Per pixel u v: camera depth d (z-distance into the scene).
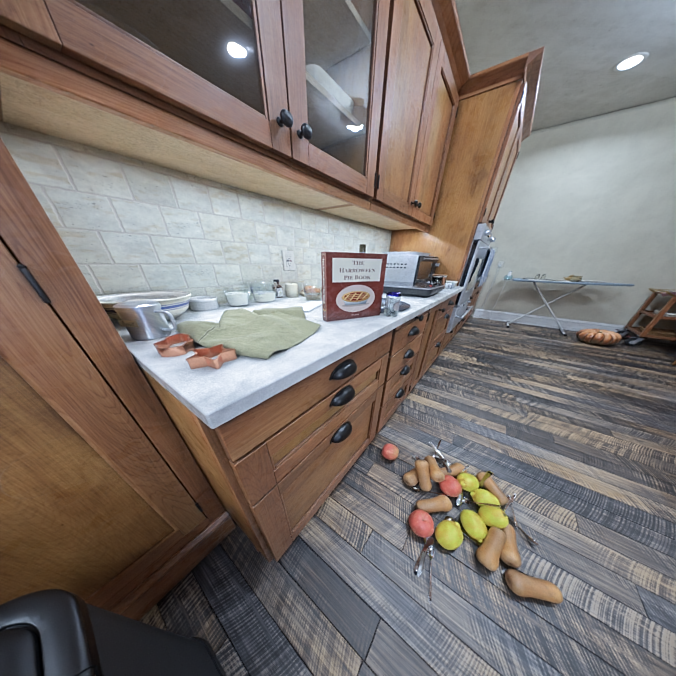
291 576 0.628
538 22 1.392
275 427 0.380
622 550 0.699
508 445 1.096
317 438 0.530
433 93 0.946
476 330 2.975
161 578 0.560
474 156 1.258
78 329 0.312
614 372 1.868
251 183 0.691
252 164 0.488
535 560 0.671
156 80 0.326
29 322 0.277
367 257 0.562
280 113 0.459
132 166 0.535
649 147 2.158
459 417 1.289
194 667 0.394
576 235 2.674
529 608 0.577
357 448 0.877
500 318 3.494
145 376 0.409
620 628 0.548
